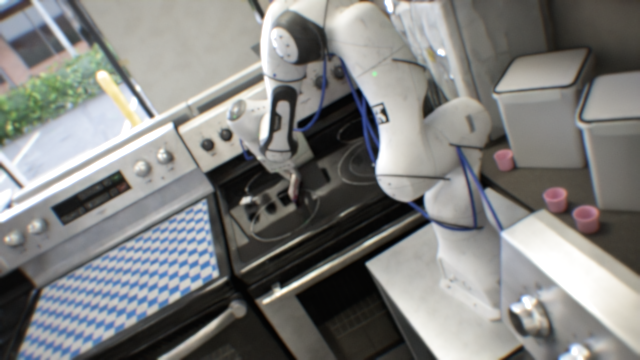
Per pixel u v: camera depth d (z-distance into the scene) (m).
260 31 3.773
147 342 1.335
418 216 1.320
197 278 1.371
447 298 1.028
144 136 1.831
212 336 1.332
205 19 3.634
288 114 1.100
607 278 0.536
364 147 1.572
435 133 0.848
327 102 1.752
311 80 1.726
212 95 1.830
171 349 1.360
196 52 3.718
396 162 0.831
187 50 3.695
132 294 1.453
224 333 1.390
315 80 1.716
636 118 0.935
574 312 0.547
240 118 1.213
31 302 1.722
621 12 1.222
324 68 0.969
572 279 0.556
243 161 1.801
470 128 0.862
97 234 1.773
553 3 1.439
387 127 0.851
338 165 1.550
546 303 0.600
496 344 0.895
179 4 3.546
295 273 1.357
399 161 0.830
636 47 1.234
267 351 1.461
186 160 1.718
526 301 0.621
